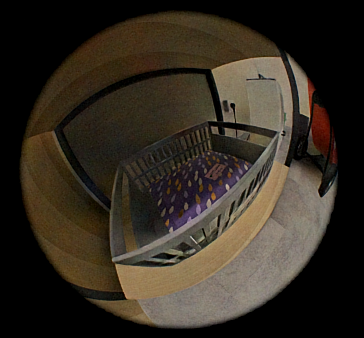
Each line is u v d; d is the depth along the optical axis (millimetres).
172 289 93
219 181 227
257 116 432
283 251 96
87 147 269
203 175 265
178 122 420
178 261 136
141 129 359
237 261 171
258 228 149
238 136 681
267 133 179
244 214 195
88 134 253
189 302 86
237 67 383
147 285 102
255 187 139
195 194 221
